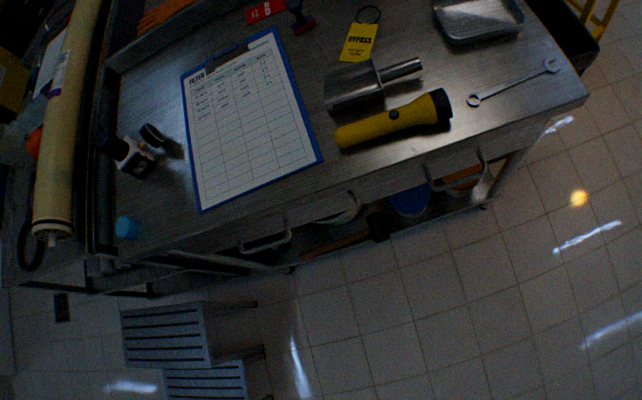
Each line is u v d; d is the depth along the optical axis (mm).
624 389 795
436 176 603
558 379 921
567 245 1055
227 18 691
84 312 1666
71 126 683
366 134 478
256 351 1239
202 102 628
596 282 974
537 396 929
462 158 548
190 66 679
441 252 1210
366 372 1161
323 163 517
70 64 725
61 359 1639
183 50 705
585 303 969
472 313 1109
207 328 994
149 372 1429
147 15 927
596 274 983
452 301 1146
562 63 439
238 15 682
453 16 519
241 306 1245
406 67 476
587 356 905
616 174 1045
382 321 1203
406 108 461
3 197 1958
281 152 540
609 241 995
